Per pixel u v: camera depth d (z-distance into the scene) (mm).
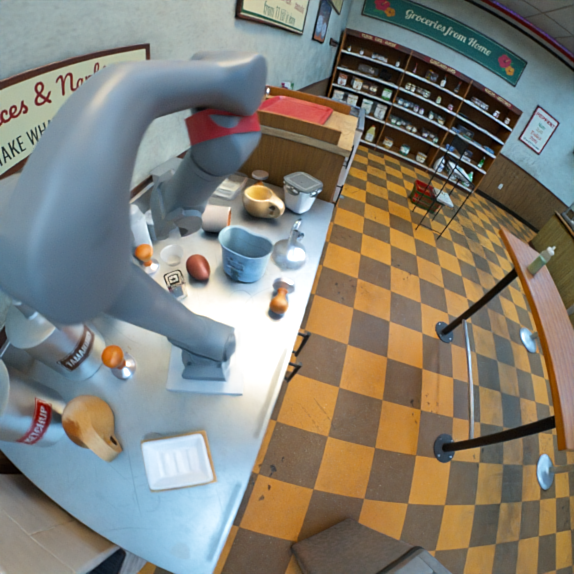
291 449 1177
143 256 565
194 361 467
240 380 492
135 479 347
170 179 330
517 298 2258
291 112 936
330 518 966
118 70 79
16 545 150
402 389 1456
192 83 128
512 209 3837
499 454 1188
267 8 726
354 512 990
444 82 2573
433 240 2522
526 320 2066
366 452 1201
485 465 1146
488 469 1126
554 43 1353
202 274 597
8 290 74
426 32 2264
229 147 234
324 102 1117
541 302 798
